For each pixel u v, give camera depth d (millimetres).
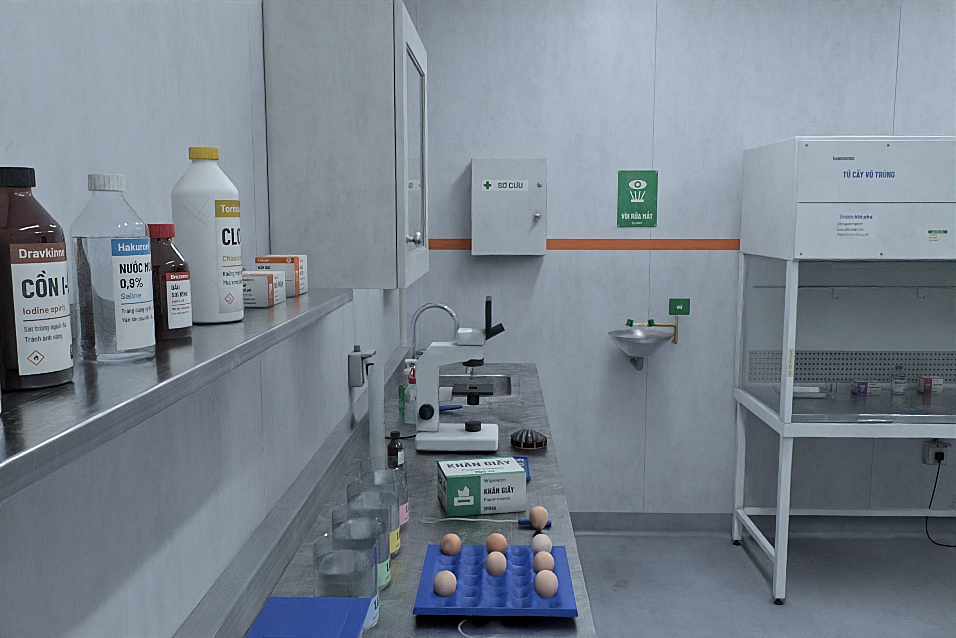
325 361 2482
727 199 4147
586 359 4269
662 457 4326
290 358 2070
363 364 2854
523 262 4214
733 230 4166
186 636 1326
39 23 943
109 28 1111
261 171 1815
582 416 4309
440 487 2164
